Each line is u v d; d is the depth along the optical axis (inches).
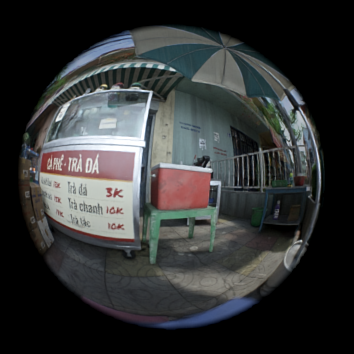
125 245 24.64
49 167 15.80
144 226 40.96
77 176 21.19
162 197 30.55
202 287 13.97
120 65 33.53
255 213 50.81
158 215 28.40
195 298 9.39
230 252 29.70
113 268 18.73
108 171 24.50
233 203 83.99
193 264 26.17
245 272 14.07
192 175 33.67
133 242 25.51
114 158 25.10
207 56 21.42
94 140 22.86
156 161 100.57
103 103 76.59
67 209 18.97
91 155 22.87
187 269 23.62
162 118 103.95
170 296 11.11
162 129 103.54
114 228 24.11
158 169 31.25
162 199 30.54
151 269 22.97
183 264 26.50
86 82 37.10
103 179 23.97
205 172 35.80
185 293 12.25
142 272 20.75
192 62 29.31
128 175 26.20
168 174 31.17
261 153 62.23
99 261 19.18
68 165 19.95
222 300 4.60
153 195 35.34
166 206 30.87
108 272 15.77
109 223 23.76
